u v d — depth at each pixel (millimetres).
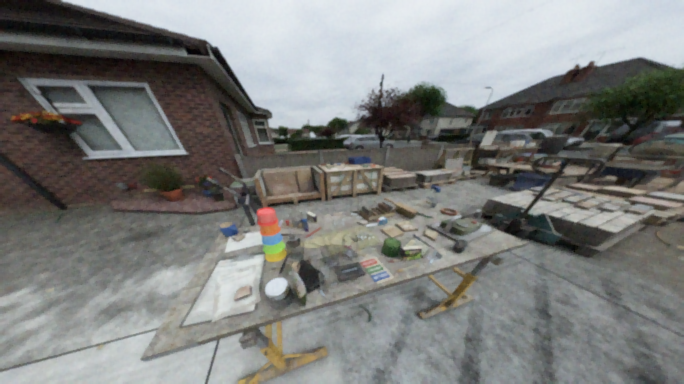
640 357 848
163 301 1221
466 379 790
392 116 6605
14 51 2034
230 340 972
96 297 1269
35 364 891
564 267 1415
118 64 2316
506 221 1851
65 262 1657
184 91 2653
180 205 2893
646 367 812
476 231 893
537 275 1345
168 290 1311
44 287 1373
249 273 677
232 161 3426
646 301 1119
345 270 666
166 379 820
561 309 1085
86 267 1581
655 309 1068
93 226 2363
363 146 11564
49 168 2700
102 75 2328
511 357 862
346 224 1039
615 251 1581
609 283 1257
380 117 6922
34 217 2719
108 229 2268
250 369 847
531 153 5539
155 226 2311
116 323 1082
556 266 1428
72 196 2984
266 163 3561
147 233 2139
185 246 1852
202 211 2629
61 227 2363
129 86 2484
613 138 10986
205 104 2812
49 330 1053
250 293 578
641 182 3351
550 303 1125
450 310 1100
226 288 612
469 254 752
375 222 1053
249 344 475
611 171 3068
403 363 852
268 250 709
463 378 794
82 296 1281
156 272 1495
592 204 1805
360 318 1068
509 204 1971
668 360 834
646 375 786
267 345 604
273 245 695
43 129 2190
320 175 2711
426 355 880
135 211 2796
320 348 923
